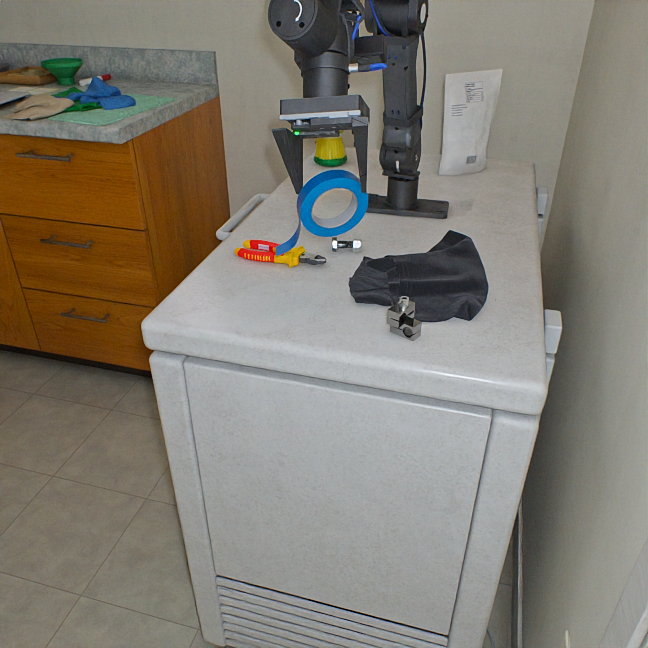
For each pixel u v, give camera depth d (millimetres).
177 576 1458
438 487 856
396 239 1087
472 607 974
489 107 1346
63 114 1635
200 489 1017
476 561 914
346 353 787
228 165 2164
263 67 1947
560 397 1226
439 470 838
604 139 1170
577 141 1537
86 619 1365
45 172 1692
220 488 995
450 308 867
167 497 1667
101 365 2167
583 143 1431
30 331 2057
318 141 1437
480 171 1412
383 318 857
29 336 2072
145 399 2028
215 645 1314
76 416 1955
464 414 776
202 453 961
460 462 820
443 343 802
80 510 1629
